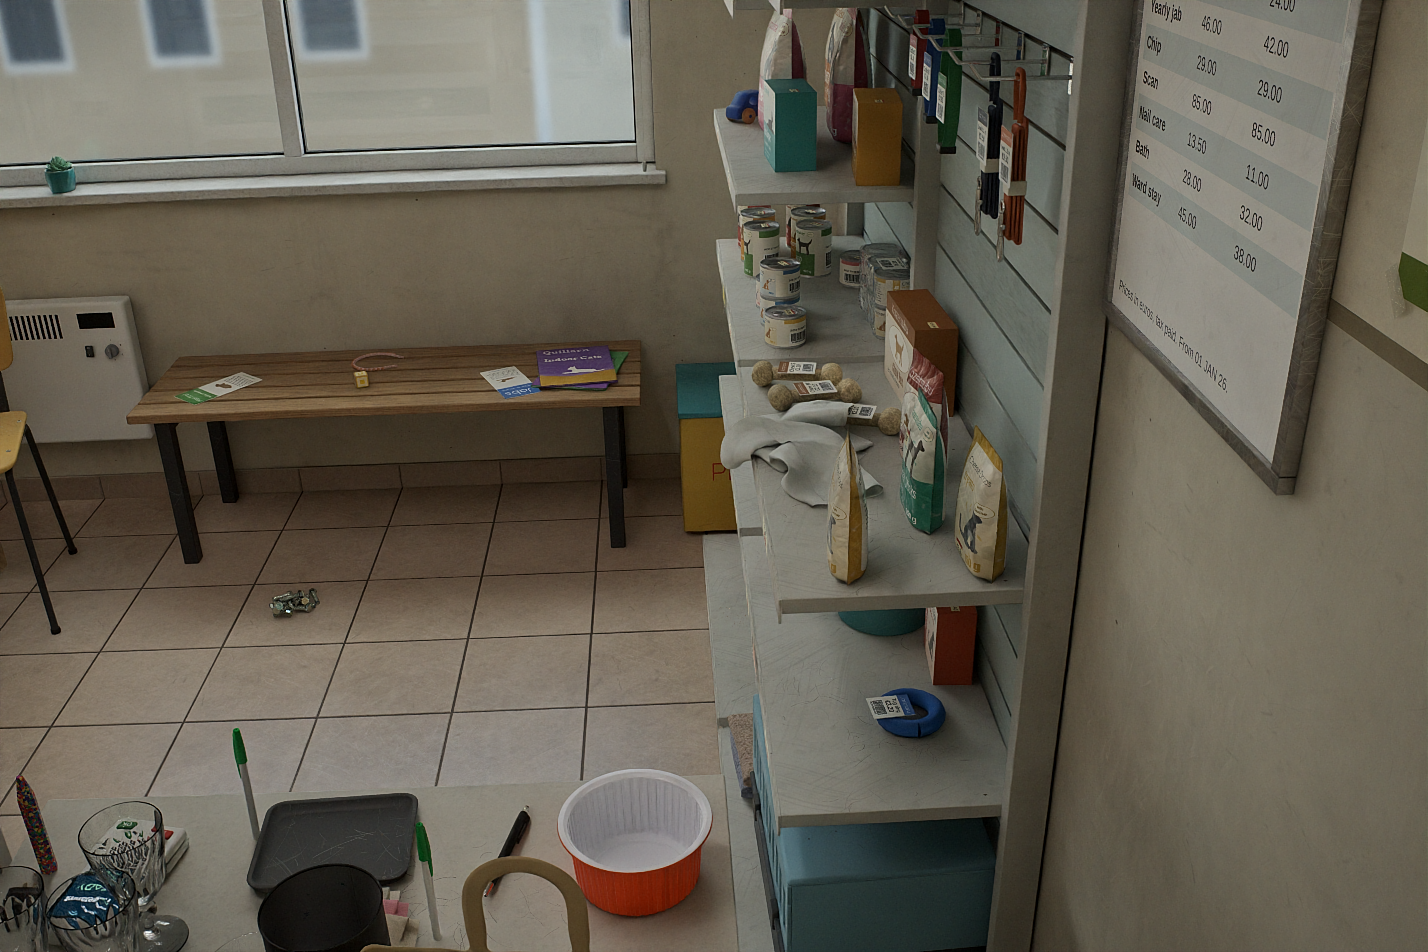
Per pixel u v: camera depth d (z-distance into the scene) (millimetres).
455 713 2896
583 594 3347
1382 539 889
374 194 3538
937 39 1847
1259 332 1046
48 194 3467
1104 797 1507
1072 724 1624
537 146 3621
